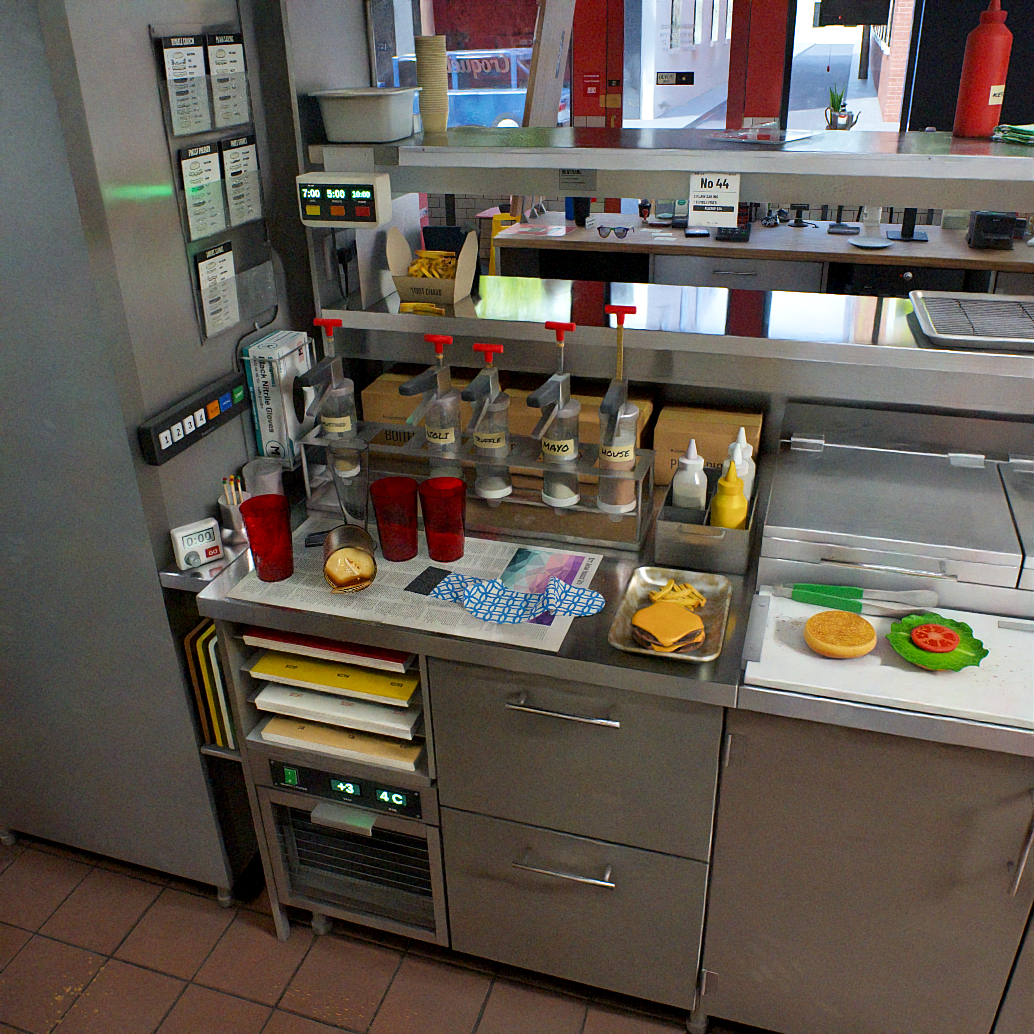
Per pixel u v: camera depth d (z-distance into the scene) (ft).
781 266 12.653
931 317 5.778
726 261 12.842
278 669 5.560
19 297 4.924
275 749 5.744
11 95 4.417
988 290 12.056
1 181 4.645
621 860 5.260
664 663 4.595
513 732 5.088
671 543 5.337
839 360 5.419
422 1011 6.244
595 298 6.344
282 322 6.457
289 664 5.602
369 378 7.612
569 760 5.055
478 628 4.895
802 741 4.556
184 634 5.807
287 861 6.488
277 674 5.518
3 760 6.812
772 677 4.389
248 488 6.026
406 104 5.879
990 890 4.603
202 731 6.106
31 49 4.282
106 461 5.235
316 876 6.484
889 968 5.018
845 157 4.907
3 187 4.656
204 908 7.023
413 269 6.349
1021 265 11.724
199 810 6.349
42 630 6.035
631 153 5.222
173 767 6.232
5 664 6.310
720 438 6.071
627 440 5.461
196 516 5.788
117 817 6.679
